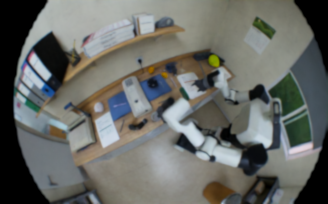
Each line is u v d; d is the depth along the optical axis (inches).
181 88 34.49
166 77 37.24
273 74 22.66
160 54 36.77
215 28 36.49
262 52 23.54
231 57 42.32
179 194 40.50
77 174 25.58
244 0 13.09
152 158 52.23
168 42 33.16
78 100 25.67
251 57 30.75
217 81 19.83
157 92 32.84
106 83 31.37
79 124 22.68
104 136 25.21
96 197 24.45
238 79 45.15
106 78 29.58
